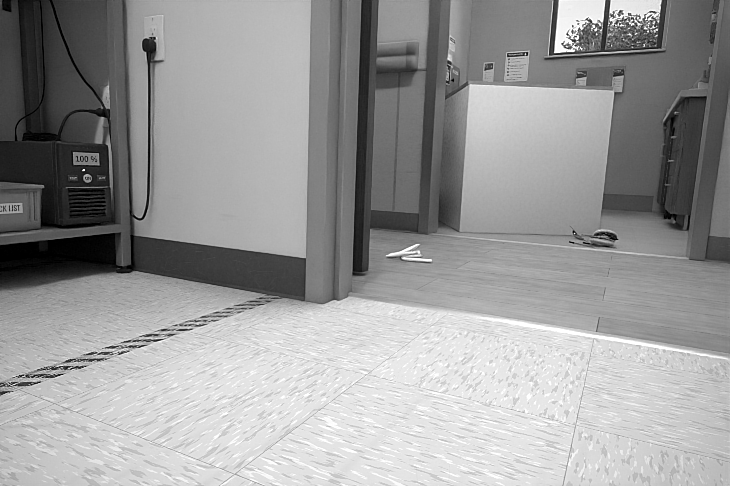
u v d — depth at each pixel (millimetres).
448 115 3085
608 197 5044
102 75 1467
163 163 1397
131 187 1468
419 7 2454
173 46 1329
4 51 1505
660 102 4751
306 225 1205
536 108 2632
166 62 1347
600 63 4939
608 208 5053
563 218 2729
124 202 1425
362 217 1502
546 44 5140
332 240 1205
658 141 4795
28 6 1518
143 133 1419
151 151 1413
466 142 2645
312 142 1156
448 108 3091
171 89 1351
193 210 1366
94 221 1360
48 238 1246
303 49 1151
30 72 1542
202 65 1292
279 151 1215
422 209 2557
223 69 1263
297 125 1183
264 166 1241
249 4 1204
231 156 1284
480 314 1150
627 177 4950
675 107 3618
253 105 1234
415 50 2465
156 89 1376
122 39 1369
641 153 4871
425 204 2547
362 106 1459
